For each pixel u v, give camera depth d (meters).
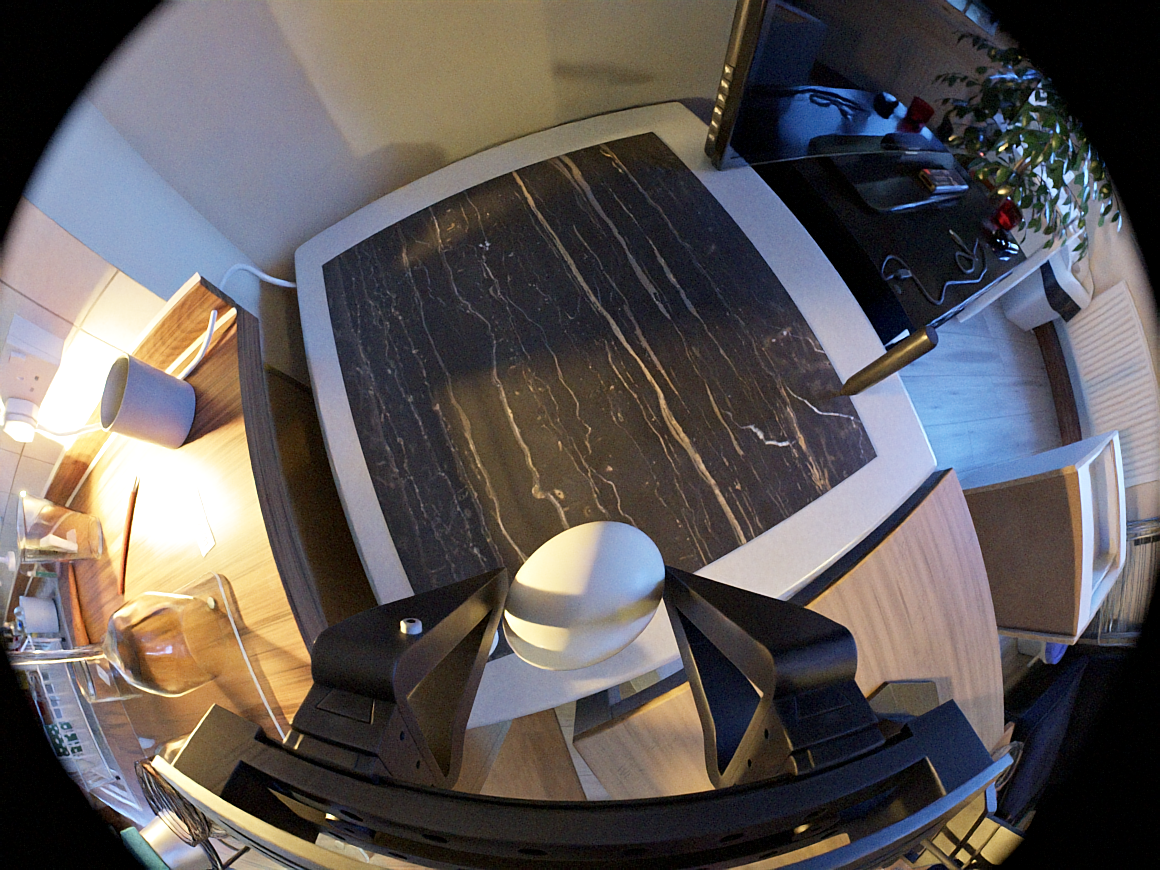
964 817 0.095
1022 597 0.547
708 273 0.358
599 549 0.117
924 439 0.316
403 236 0.385
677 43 0.368
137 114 0.124
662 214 0.374
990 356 1.173
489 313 0.359
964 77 0.196
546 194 0.385
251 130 0.258
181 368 0.299
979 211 0.439
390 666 0.063
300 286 0.385
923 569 0.301
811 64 0.230
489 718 0.292
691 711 0.295
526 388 0.343
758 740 0.061
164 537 0.263
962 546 0.301
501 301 0.361
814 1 0.148
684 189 0.380
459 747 0.087
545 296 0.359
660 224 0.371
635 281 0.358
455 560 0.318
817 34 0.188
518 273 0.366
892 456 0.316
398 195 0.402
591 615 0.108
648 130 0.405
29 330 0.100
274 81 0.221
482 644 0.111
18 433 0.113
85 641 0.225
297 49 0.201
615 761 0.288
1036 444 1.072
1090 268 0.594
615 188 0.383
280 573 0.256
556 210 0.380
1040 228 0.509
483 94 0.380
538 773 0.992
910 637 0.288
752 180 0.384
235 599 0.250
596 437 0.332
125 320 0.213
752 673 0.068
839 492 0.313
